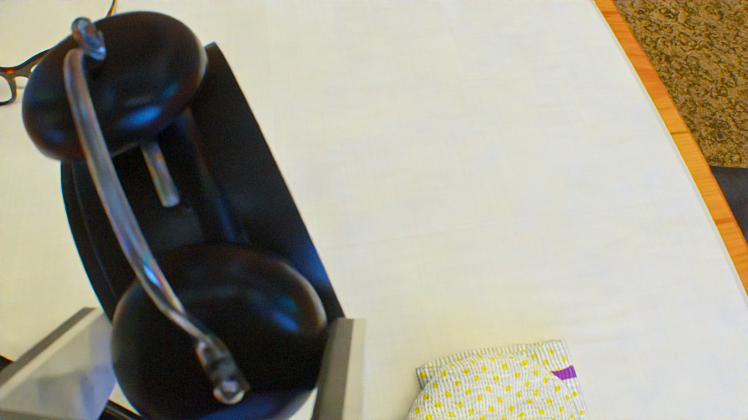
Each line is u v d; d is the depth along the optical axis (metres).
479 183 0.339
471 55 0.397
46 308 0.285
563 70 0.394
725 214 0.336
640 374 0.280
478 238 0.319
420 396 0.261
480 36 0.408
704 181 0.349
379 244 0.315
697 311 0.299
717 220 0.333
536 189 0.338
